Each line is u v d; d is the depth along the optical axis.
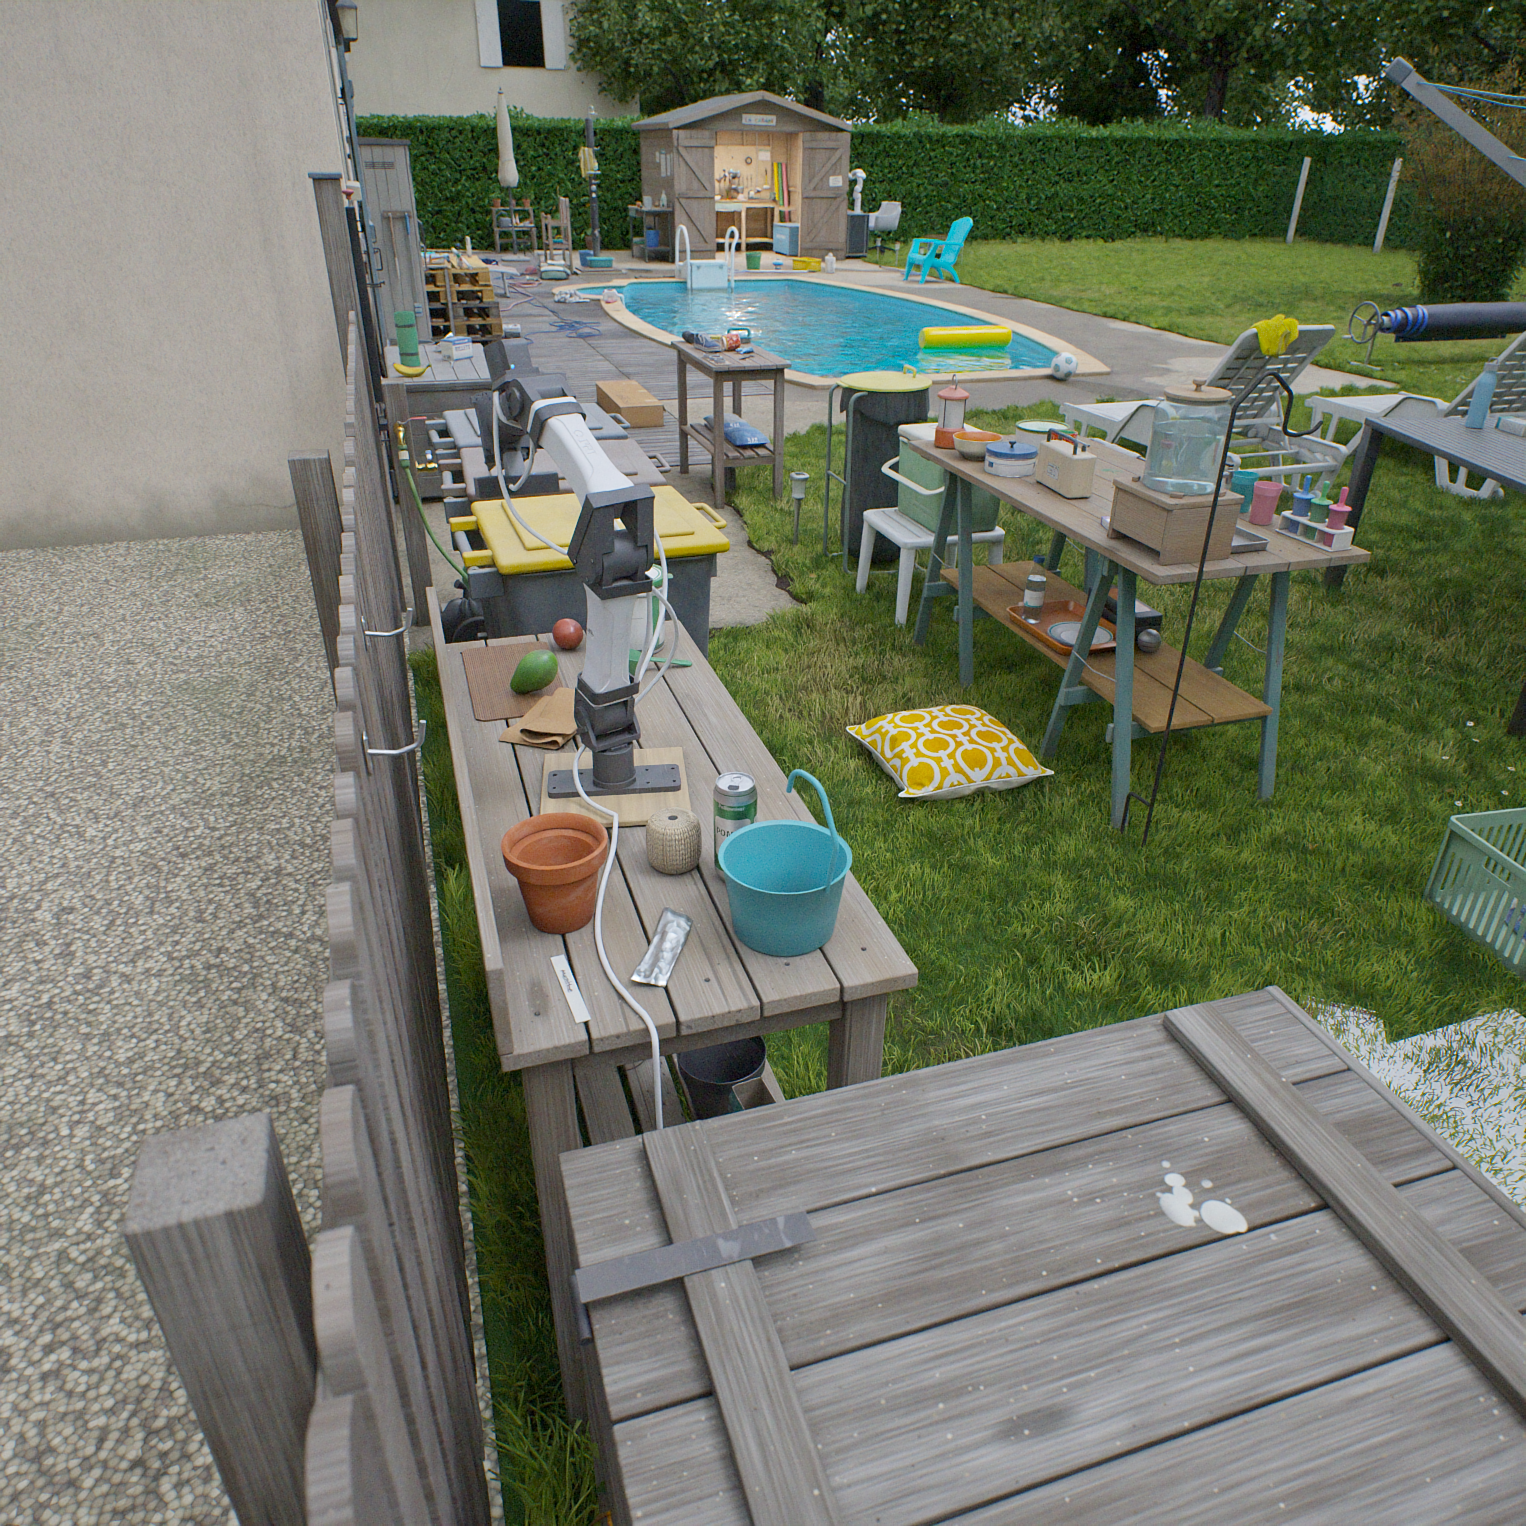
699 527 2.561
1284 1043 1.222
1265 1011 1.268
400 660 3.236
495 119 19.649
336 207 3.844
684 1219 0.989
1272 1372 0.891
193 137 4.707
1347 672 4.018
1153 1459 0.830
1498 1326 0.906
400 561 4.843
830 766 3.407
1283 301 14.476
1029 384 9.209
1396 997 2.546
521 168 19.950
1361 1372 0.902
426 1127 1.394
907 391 4.652
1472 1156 2.119
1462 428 4.355
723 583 4.909
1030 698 3.851
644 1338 0.911
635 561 1.486
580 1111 2.176
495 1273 1.820
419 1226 1.048
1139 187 23.489
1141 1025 1.245
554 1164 1.350
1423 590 4.810
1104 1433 0.847
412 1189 1.032
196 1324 0.720
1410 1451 0.837
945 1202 1.032
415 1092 1.256
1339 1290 0.956
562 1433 1.569
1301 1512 0.798
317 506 2.378
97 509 5.248
